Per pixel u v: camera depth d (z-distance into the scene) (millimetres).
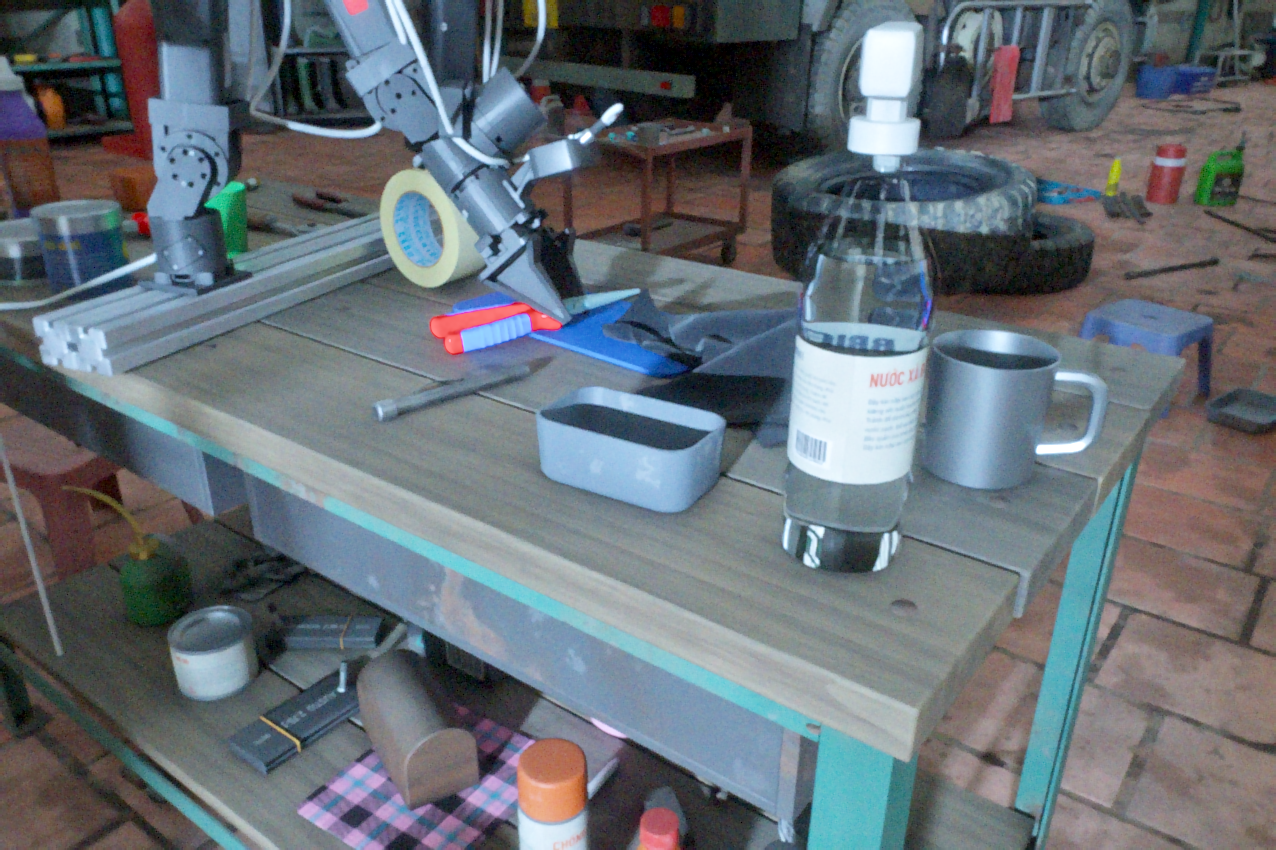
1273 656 1712
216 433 770
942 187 3726
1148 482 2299
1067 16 6974
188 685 1269
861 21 5449
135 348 834
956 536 598
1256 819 1375
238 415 752
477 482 656
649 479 609
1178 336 2586
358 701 1251
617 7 5205
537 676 738
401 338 914
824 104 5469
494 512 619
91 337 807
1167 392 840
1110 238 4504
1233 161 5112
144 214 1261
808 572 560
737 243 4344
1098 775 1448
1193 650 1721
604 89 6573
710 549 582
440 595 780
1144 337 2624
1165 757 1483
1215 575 1940
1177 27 11521
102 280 968
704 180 5693
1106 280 3858
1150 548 2031
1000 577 557
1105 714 1569
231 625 1304
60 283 986
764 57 5517
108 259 992
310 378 822
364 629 1386
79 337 813
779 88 5491
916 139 479
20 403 1186
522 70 1157
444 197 1001
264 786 1141
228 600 1479
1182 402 2743
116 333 813
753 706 544
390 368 845
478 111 883
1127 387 822
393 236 1070
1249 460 2410
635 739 693
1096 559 975
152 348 848
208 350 881
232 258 946
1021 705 1587
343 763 1175
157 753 1189
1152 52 11008
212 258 904
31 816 1358
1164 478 2319
